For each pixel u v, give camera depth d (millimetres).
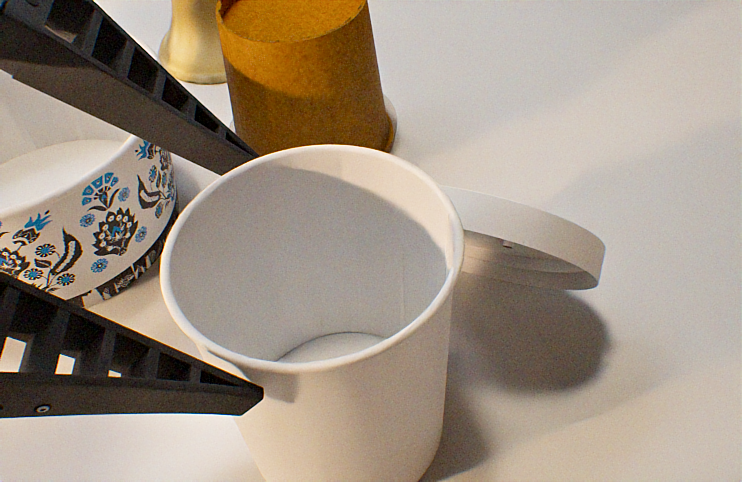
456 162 454
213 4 507
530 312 379
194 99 302
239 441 346
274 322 351
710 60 498
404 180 299
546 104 482
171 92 301
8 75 454
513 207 303
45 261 371
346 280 349
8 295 205
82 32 290
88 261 384
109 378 213
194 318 291
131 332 226
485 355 365
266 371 241
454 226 273
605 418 339
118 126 292
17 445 354
